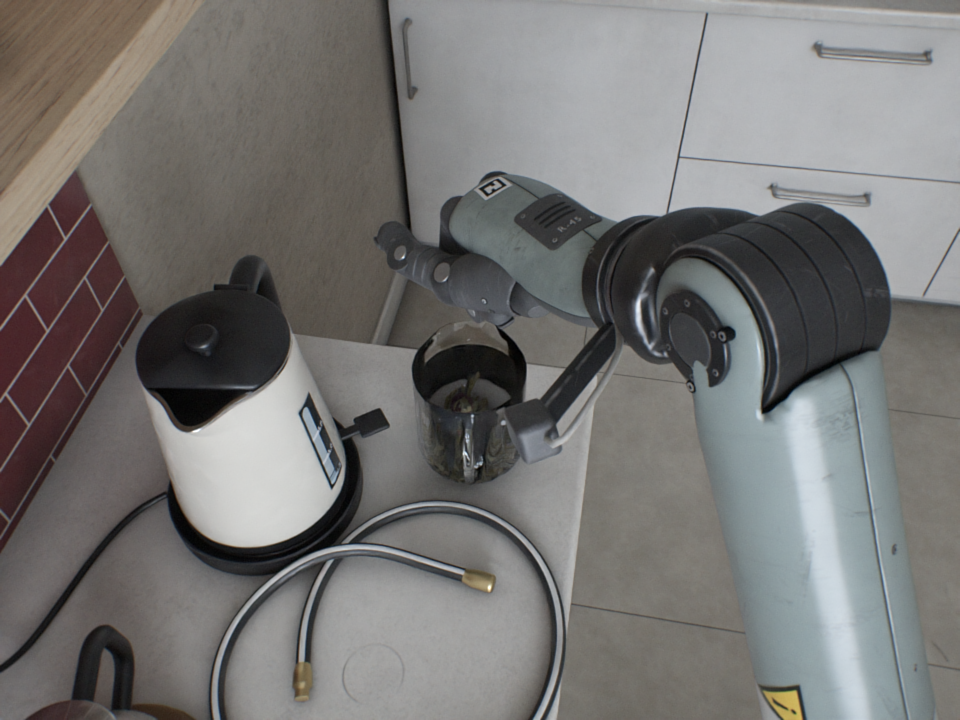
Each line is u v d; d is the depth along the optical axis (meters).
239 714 0.697
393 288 2.153
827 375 0.322
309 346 0.950
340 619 0.747
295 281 1.485
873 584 0.347
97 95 0.523
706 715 1.559
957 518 1.807
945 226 1.934
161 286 1.035
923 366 2.071
